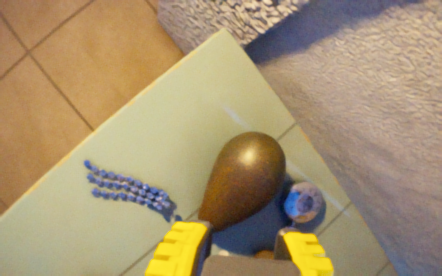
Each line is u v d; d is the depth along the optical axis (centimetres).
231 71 29.7
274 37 37.3
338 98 35.1
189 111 29.1
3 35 68.2
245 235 31.6
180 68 28.5
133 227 28.8
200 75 29.0
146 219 29.0
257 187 24.1
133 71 77.5
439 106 21.8
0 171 71.2
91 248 28.0
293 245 13.9
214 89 29.5
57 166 26.6
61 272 27.4
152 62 78.5
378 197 44.7
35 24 70.2
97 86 75.7
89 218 27.7
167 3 58.6
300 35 32.0
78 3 72.4
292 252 13.4
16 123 71.4
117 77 76.7
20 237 26.2
